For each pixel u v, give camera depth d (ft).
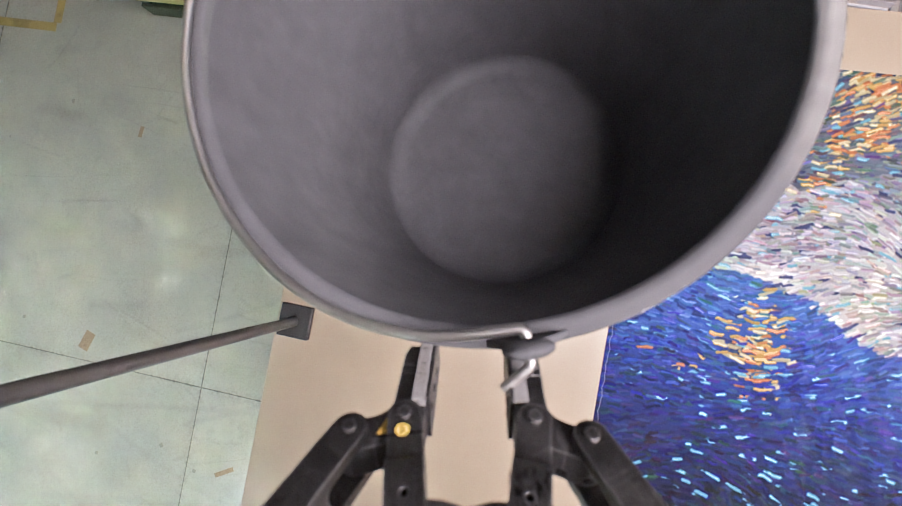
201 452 5.338
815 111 0.512
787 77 0.567
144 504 5.394
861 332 2.072
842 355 2.078
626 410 2.186
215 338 1.712
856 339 2.074
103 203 5.711
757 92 0.637
